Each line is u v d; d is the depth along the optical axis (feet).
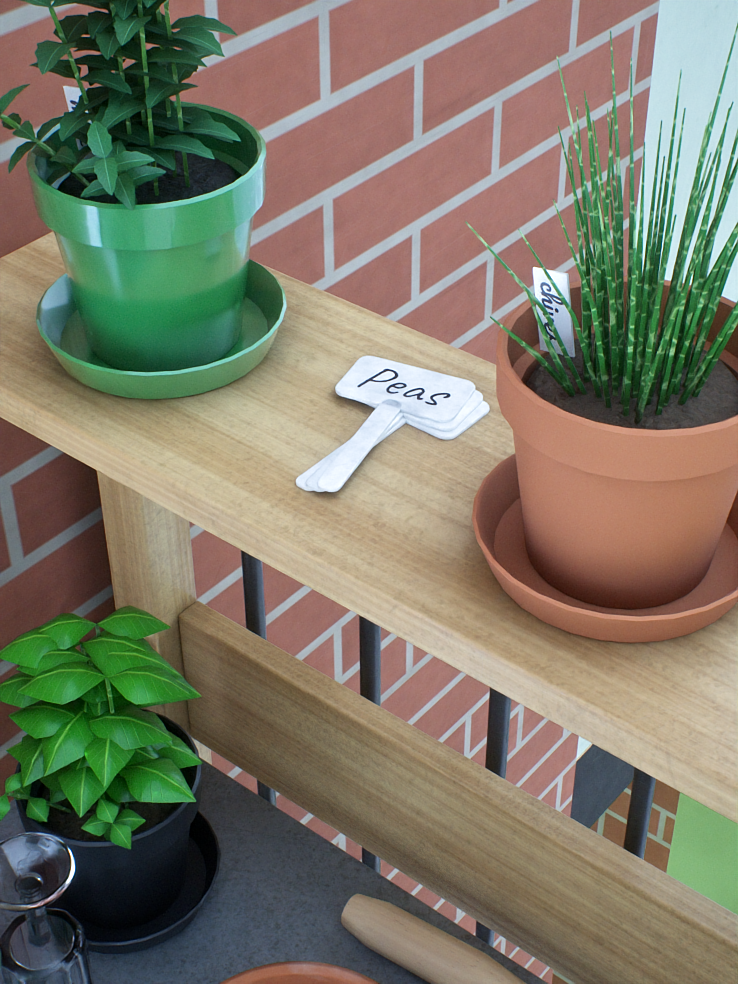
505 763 3.398
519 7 4.417
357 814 3.493
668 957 3.025
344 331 2.715
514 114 4.615
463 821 3.242
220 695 3.620
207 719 3.713
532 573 2.209
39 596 3.790
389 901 3.359
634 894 2.996
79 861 3.079
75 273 2.503
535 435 1.988
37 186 2.413
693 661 2.093
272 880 3.401
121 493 3.338
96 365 2.612
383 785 3.368
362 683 3.553
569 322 2.081
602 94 4.976
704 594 2.175
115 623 3.019
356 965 3.236
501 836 3.182
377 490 2.375
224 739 3.708
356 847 5.718
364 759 3.366
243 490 2.376
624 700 2.038
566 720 2.074
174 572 3.497
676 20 5.171
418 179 4.358
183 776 3.099
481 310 4.911
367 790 3.418
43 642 2.995
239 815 3.540
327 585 2.268
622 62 4.996
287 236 3.999
